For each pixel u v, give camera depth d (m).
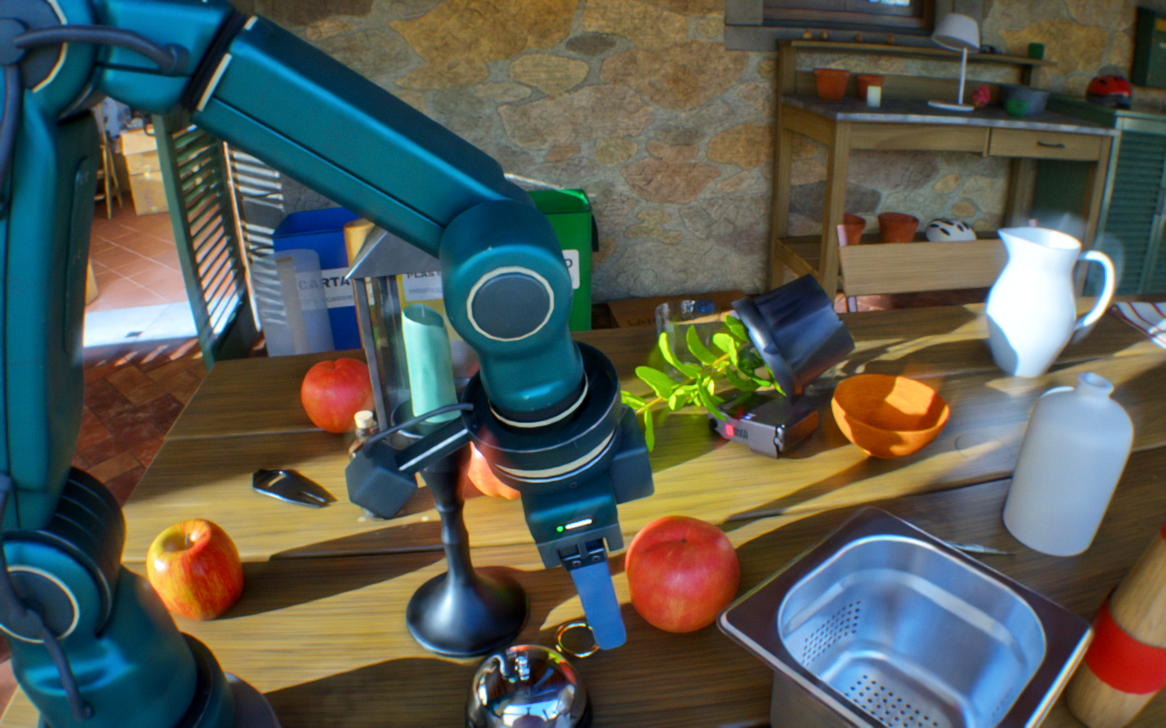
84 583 0.265
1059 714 0.398
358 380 0.748
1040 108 2.547
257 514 0.645
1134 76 2.809
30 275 0.212
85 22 0.193
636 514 0.636
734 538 0.599
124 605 0.310
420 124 0.277
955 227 2.704
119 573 0.323
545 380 0.286
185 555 0.496
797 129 2.619
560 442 0.288
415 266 0.624
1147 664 0.339
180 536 0.523
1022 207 3.021
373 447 0.313
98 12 0.196
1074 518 0.517
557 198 2.831
